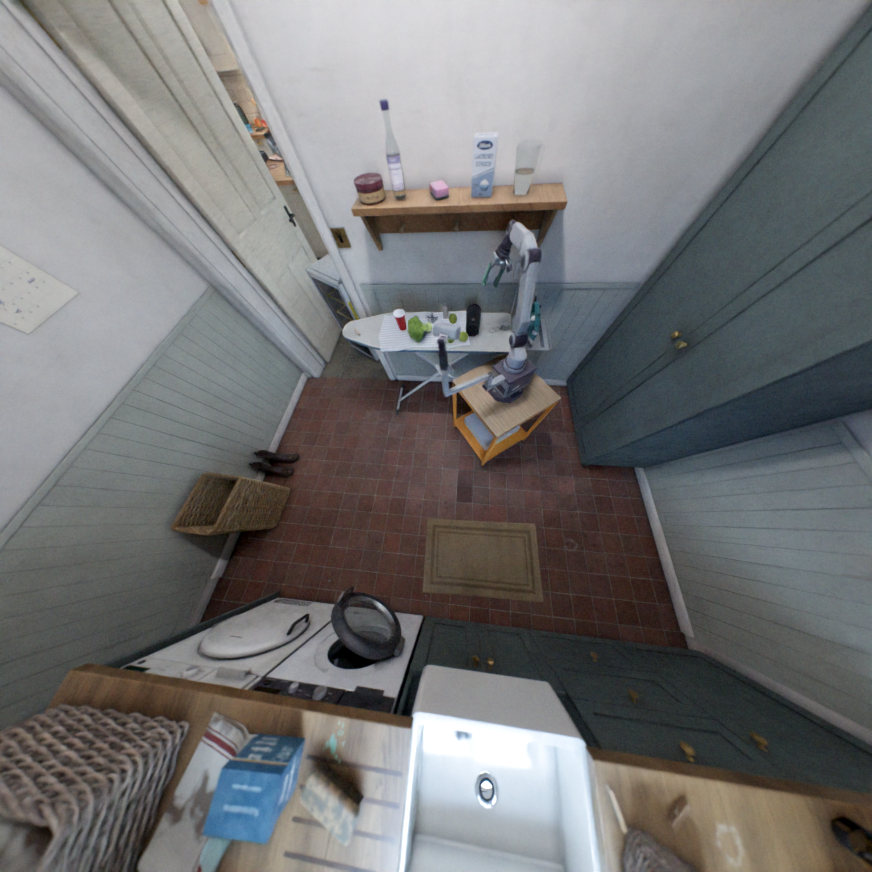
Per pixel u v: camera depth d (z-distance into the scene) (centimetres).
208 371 146.3
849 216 56.4
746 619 106.1
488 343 125.9
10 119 80.1
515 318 92.3
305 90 74.1
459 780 73.6
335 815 53.4
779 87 67.0
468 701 71.7
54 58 79.2
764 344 71.5
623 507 166.2
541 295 133.4
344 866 53.0
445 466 187.4
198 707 66.3
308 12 62.3
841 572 80.9
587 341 163.4
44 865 41.2
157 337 121.6
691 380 93.8
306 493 184.2
